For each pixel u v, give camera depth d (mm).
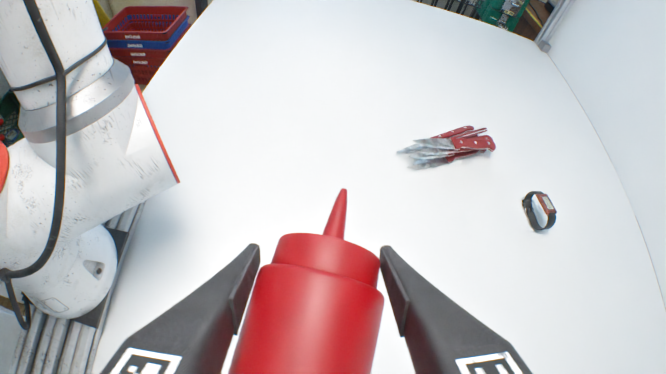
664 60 524
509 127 698
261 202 485
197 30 731
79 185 218
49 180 202
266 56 697
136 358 56
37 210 199
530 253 505
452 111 688
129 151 238
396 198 527
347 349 94
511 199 569
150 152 249
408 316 88
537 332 422
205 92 603
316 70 691
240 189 492
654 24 540
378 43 804
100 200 236
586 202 606
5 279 193
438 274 460
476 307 437
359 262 113
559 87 894
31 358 270
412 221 507
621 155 686
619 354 405
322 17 845
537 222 545
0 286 773
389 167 563
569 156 687
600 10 742
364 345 99
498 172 604
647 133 594
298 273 103
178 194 469
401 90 697
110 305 357
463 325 73
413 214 515
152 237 423
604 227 573
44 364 271
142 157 246
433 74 762
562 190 611
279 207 485
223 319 81
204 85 614
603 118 761
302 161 541
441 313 80
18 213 189
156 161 256
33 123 175
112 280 343
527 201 558
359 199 515
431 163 577
